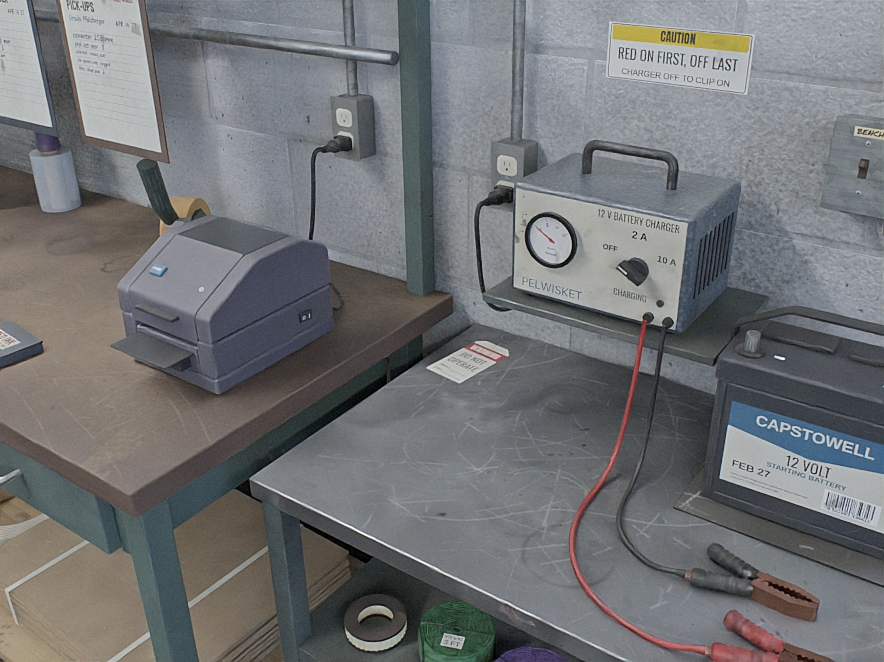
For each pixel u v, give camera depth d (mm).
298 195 1702
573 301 1181
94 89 1466
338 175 1621
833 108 1092
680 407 1296
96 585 1752
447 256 1546
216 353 1226
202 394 1266
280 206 1745
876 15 1026
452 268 1550
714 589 962
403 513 1090
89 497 1168
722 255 1167
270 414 1237
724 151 1193
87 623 1662
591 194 1115
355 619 1303
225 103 1724
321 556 1822
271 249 1275
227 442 1180
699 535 1048
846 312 1180
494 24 1320
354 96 1495
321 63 1542
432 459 1189
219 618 1672
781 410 1000
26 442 1182
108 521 1185
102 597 1722
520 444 1218
